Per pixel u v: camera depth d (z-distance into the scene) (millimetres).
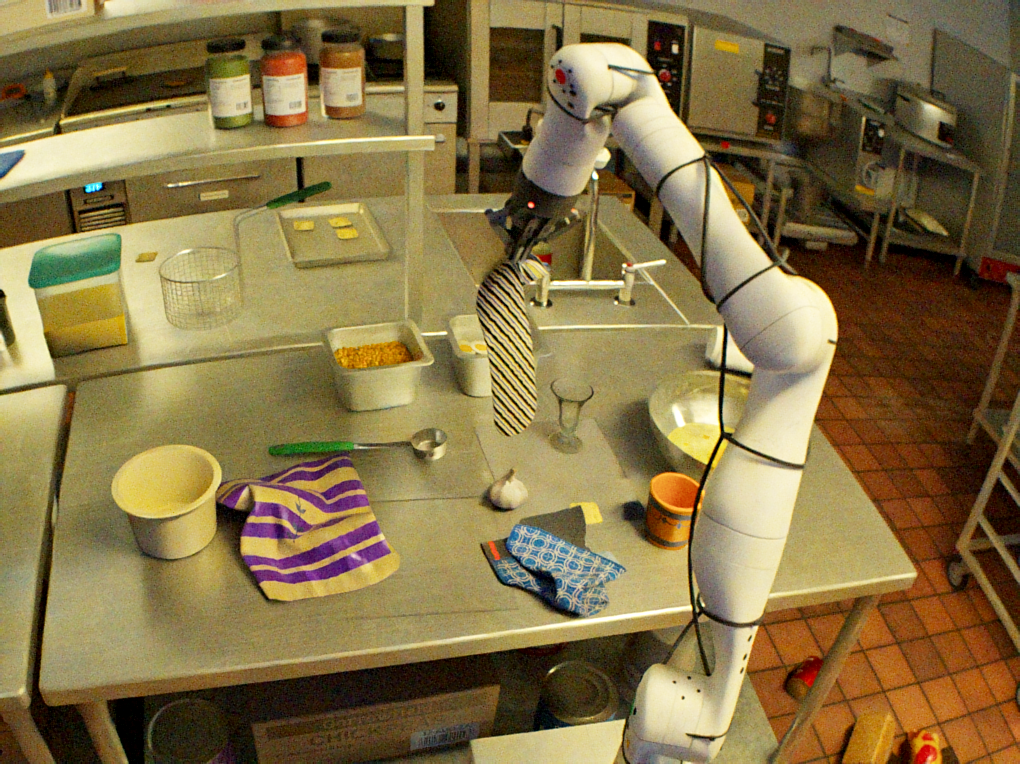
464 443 1522
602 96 734
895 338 3561
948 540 2615
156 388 1671
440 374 1664
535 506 1410
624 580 1300
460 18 2985
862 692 2216
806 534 1357
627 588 1289
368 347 1618
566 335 1759
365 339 1616
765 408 756
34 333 1858
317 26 3414
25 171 1465
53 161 1487
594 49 711
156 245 2120
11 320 1815
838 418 3078
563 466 1474
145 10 1221
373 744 1824
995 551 2574
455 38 3125
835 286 3886
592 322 1797
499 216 968
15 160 1519
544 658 2027
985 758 2017
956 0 3065
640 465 1476
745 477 758
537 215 970
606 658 2018
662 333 1773
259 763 1809
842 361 3372
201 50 3467
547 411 1580
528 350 1167
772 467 747
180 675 1218
